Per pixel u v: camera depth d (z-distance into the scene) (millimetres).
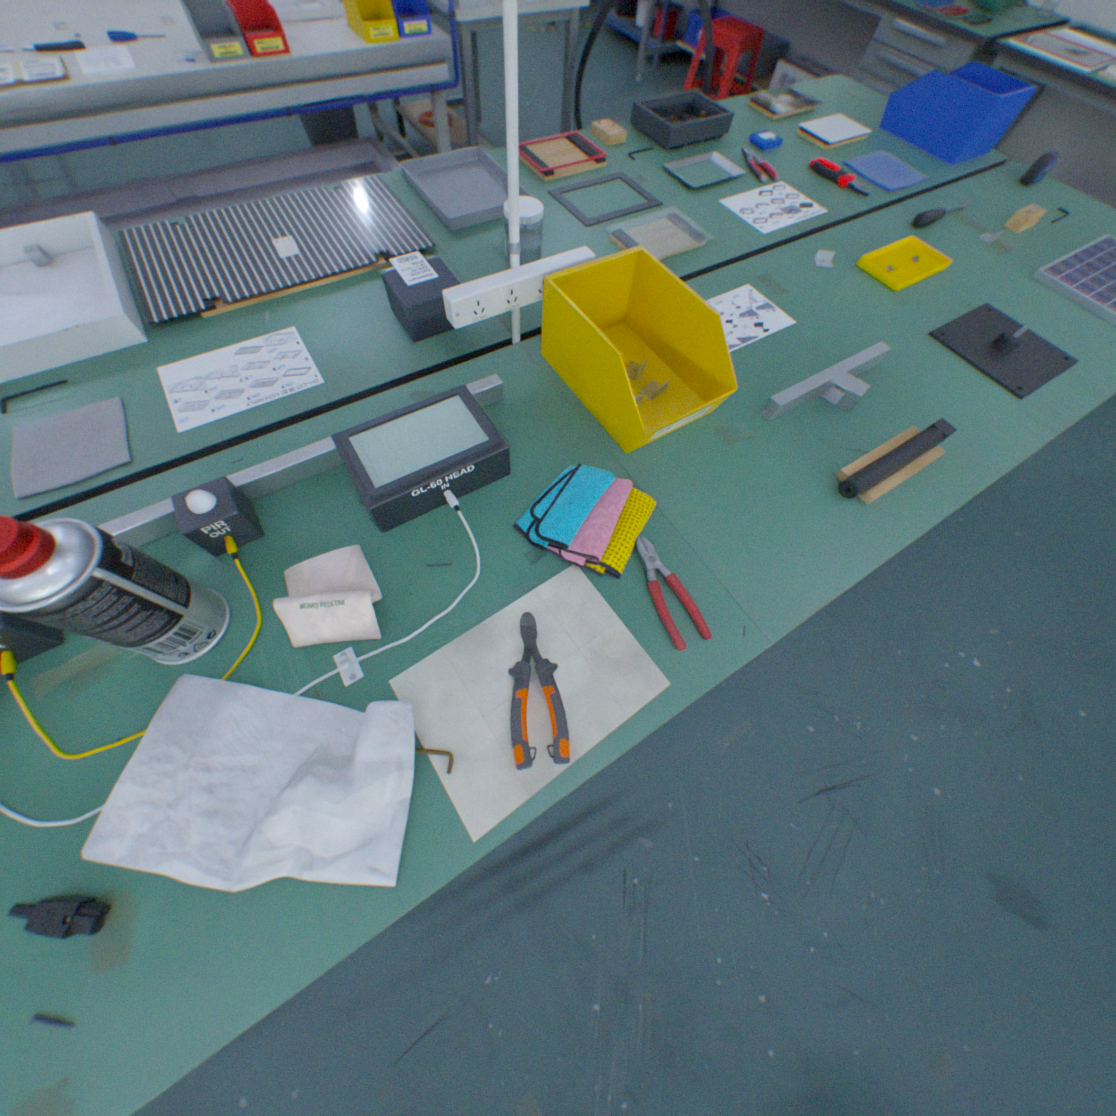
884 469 707
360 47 1629
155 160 2532
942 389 857
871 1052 986
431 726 528
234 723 506
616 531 644
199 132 2709
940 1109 951
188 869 444
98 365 763
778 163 1259
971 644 1449
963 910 1116
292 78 1591
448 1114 908
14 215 1797
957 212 1186
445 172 1123
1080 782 1272
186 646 524
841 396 826
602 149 1237
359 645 568
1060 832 1210
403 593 604
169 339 801
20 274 855
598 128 1249
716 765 1238
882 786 1237
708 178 1195
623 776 1212
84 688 527
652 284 776
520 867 1105
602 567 629
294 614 524
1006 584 1560
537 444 737
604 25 4025
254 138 2713
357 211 989
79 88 1370
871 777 1247
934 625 1472
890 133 1398
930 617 1485
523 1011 985
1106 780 1278
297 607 522
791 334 908
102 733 506
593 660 576
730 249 1041
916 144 1361
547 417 766
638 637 594
